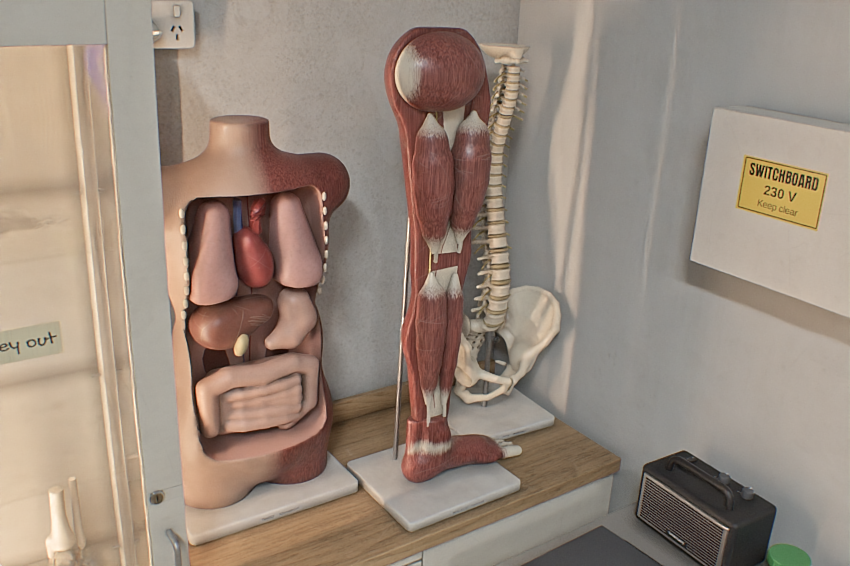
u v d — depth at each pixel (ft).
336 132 5.503
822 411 4.531
